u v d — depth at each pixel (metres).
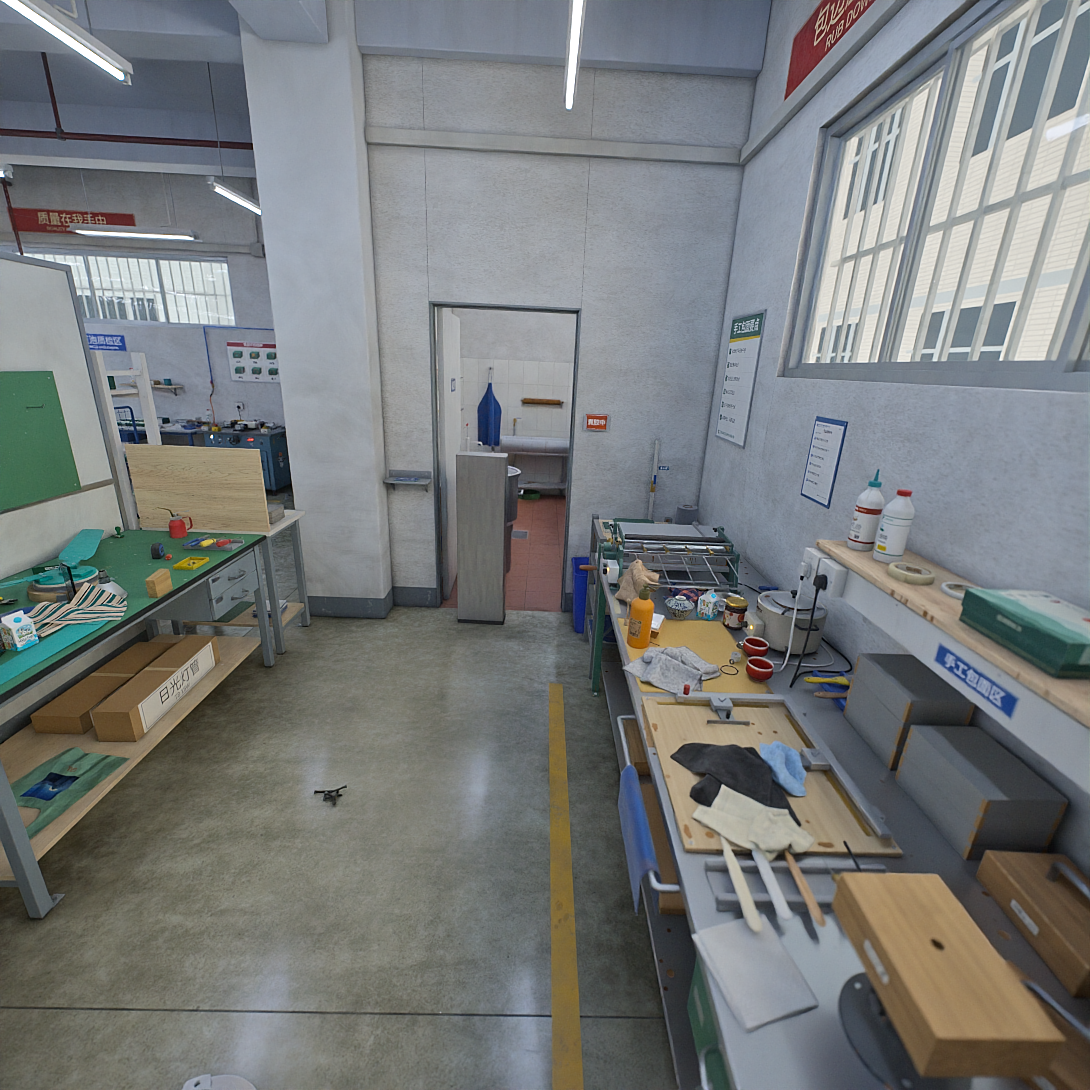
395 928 1.705
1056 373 1.176
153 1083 1.320
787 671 1.756
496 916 1.757
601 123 2.976
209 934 1.662
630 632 1.851
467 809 2.171
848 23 2.003
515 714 2.773
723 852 1.080
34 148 4.669
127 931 1.659
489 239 3.155
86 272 6.581
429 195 3.079
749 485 2.796
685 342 3.354
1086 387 1.109
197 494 2.865
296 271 3.006
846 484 1.908
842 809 1.188
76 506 2.555
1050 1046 0.631
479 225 3.131
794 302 2.422
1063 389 1.158
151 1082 1.321
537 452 6.978
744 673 1.732
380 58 2.870
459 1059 1.392
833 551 1.529
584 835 2.076
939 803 1.159
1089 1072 0.710
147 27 2.753
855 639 1.818
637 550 2.339
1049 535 1.141
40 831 1.780
